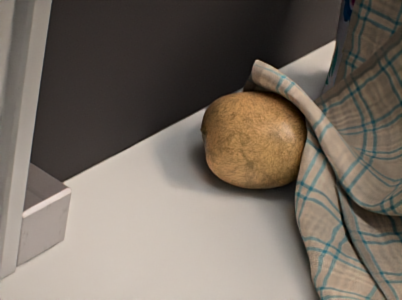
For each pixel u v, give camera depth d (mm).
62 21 458
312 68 649
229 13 564
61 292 456
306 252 507
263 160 518
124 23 494
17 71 402
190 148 558
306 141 520
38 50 402
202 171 544
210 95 589
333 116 584
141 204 514
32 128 421
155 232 499
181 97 566
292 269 495
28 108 413
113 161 537
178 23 530
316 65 652
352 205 514
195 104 581
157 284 471
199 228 507
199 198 525
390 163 538
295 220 525
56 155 501
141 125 547
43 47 403
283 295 480
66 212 472
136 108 536
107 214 503
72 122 499
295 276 491
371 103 568
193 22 541
